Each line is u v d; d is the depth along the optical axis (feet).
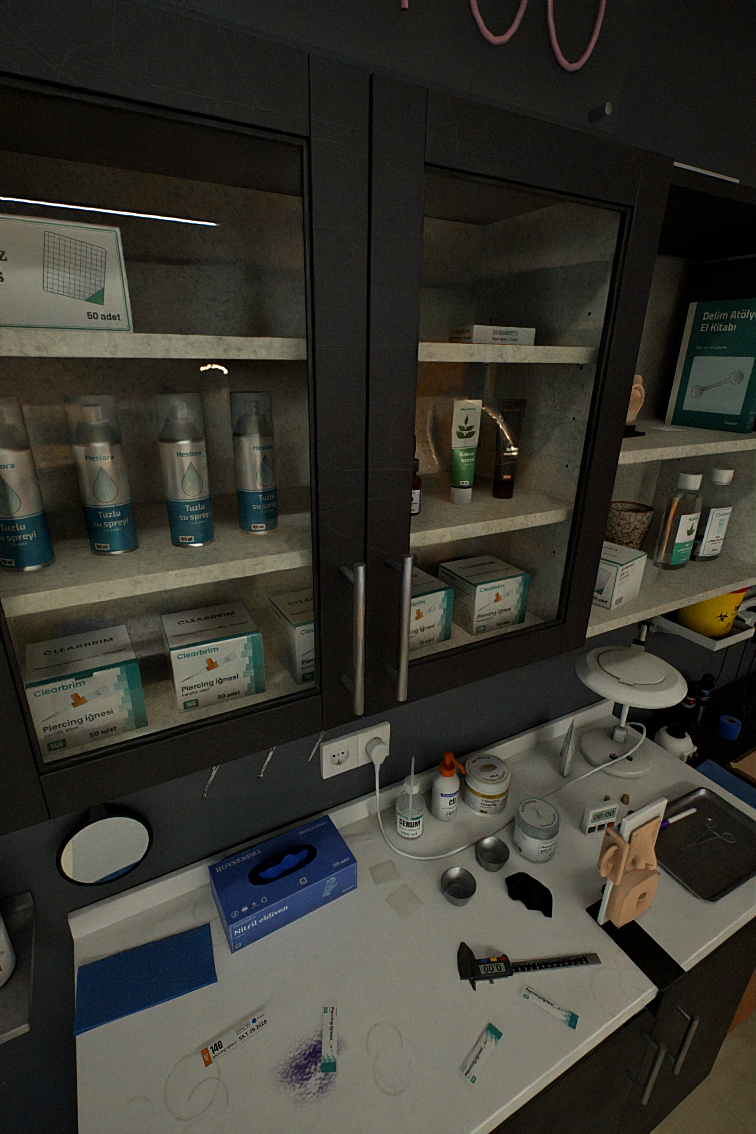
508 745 4.272
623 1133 3.774
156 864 3.089
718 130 3.272
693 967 3.228
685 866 3.415
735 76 3.197
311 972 2.802
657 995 2.928
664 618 4.643
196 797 3.067
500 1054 2.487
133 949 2.874
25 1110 3.230
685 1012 3.214
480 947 2.935
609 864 2.758
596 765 4.213
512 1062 2.459
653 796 3.970
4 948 2.408
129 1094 2.330
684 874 3.362
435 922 3.060
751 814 3.829
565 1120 3.021
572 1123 3.104
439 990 2.733
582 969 2.839
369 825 3.681
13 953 2.493
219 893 2.964
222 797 3.156
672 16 2.861
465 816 3.767
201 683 1.976
